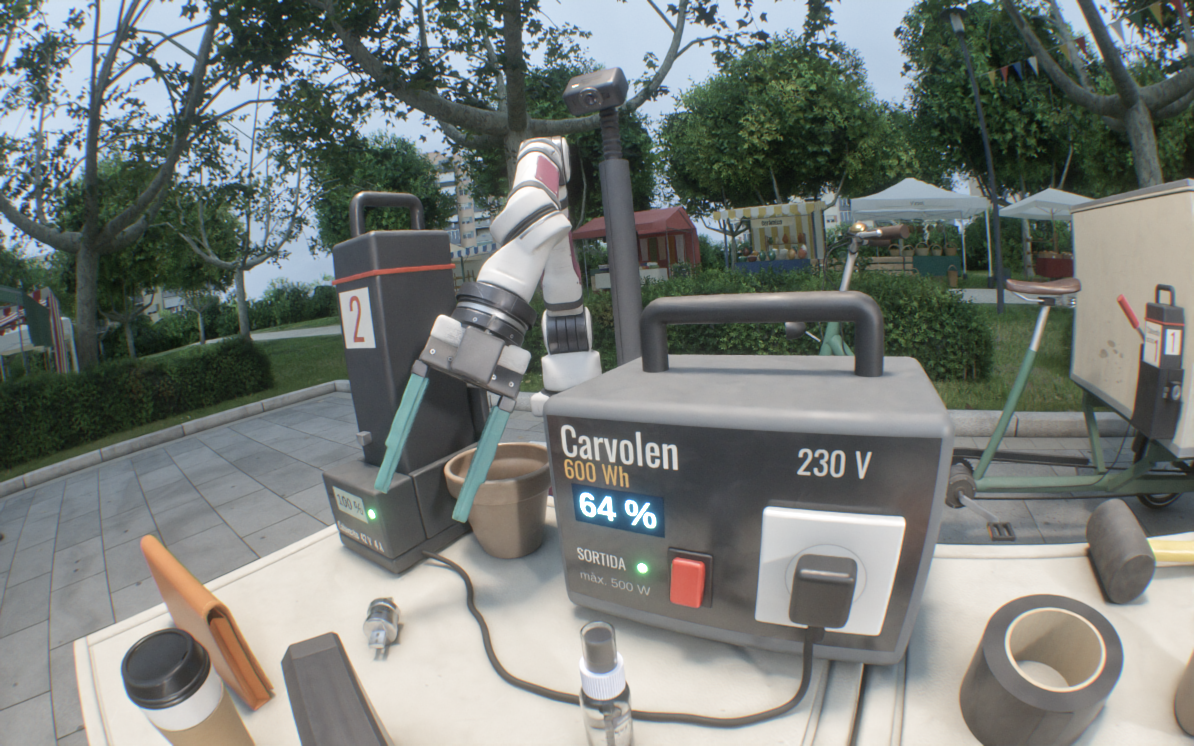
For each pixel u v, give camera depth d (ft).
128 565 4.659
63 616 2.949
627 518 1.023
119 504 6.789
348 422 12.980
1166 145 23.617
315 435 11.797
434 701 0.881
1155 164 6.393
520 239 1.262
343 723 0.485
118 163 49.064
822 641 0.827
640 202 76.616
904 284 10.091
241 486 8.182
